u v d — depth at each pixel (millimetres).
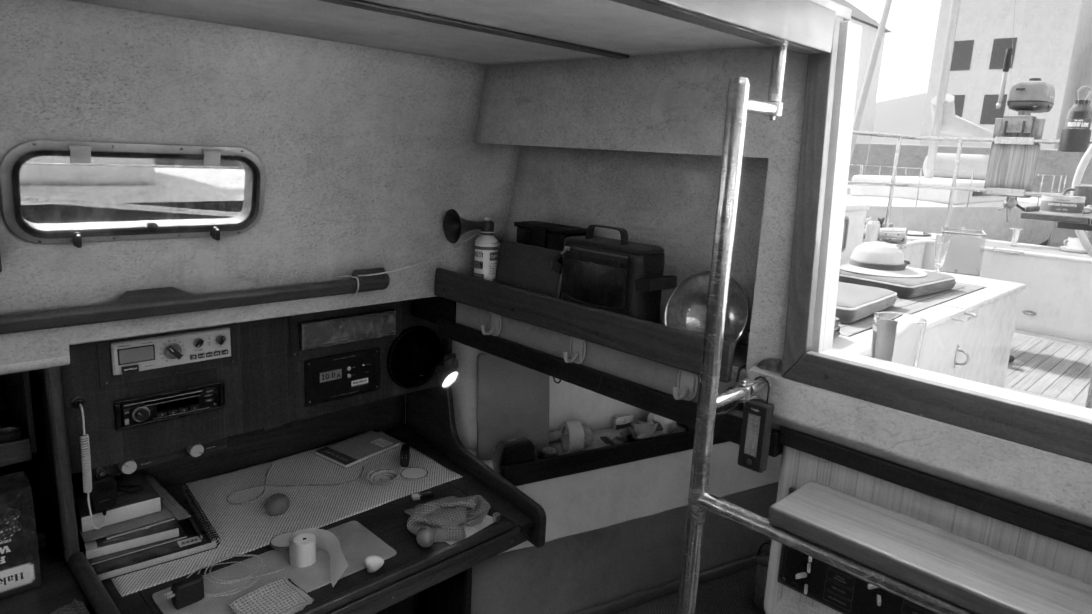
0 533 1474
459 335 2047
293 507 2000
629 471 2384
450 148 1882
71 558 1613
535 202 2031
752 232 1561
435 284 2012
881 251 2462
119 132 1339
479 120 1903
